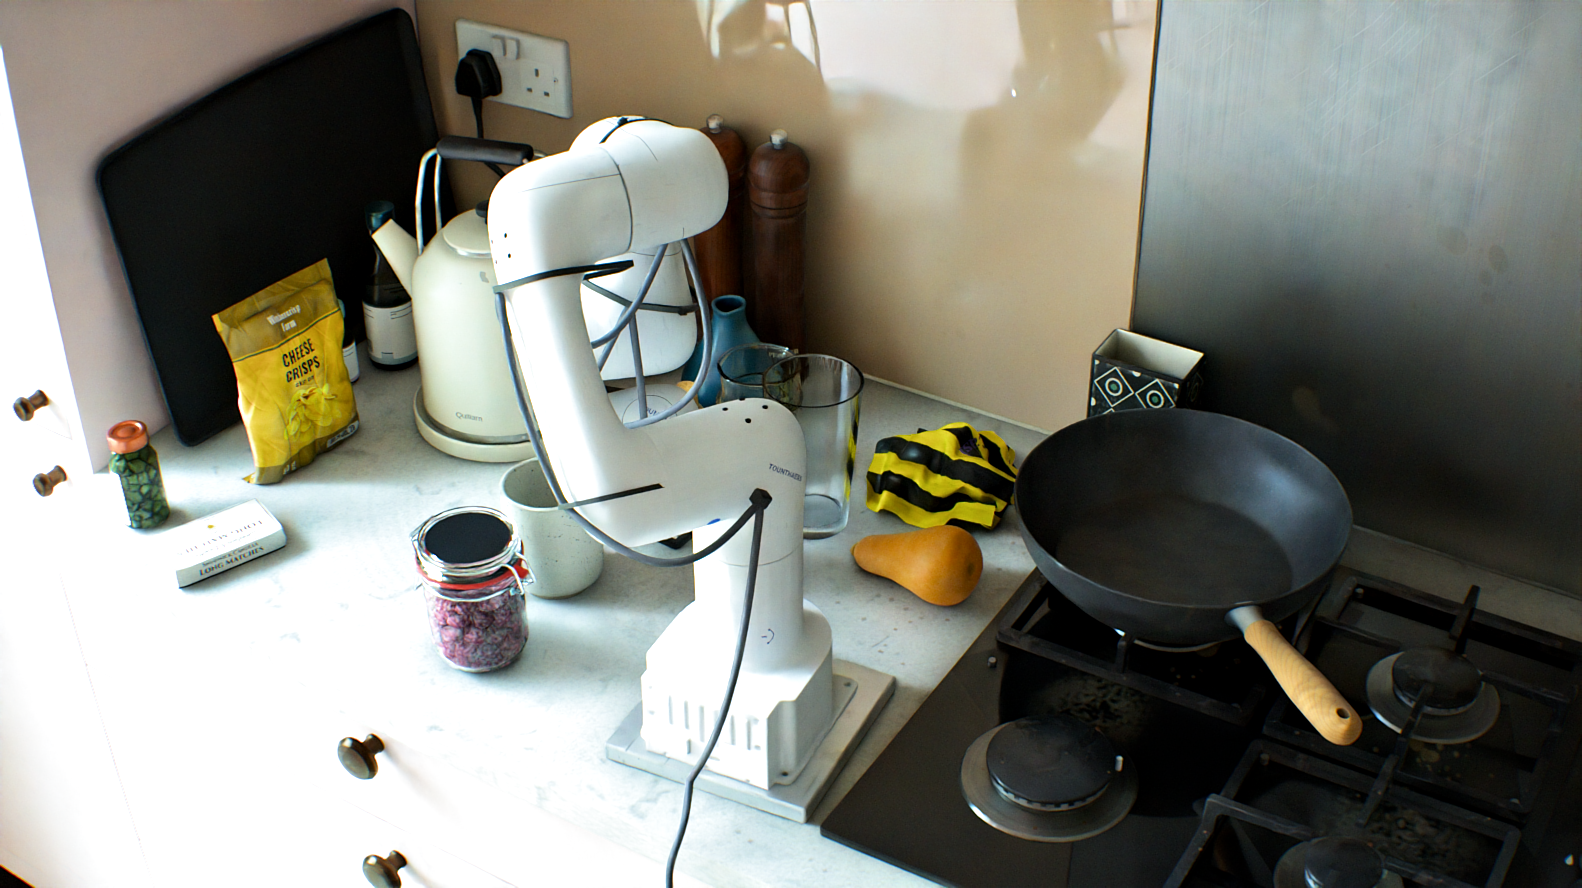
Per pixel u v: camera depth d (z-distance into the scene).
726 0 1.827
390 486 1.809
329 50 1.941
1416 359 1.631
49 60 1.630
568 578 1.643
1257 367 1.721
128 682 1.820
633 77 1.934
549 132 2.030
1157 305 1.746
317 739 1.672
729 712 1.423
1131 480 1.698
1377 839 1.405
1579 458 1.589
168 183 1.789
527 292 1.309
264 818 1.803
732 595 1.414
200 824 1.888
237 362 1.736
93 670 1.851
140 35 1.716
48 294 1.716
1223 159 1.638
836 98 1.817
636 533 1.329
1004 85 1.714
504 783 1.506
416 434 1.882
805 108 1.842
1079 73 1.668
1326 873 1.345
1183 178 1.668
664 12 1.873
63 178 1.686
